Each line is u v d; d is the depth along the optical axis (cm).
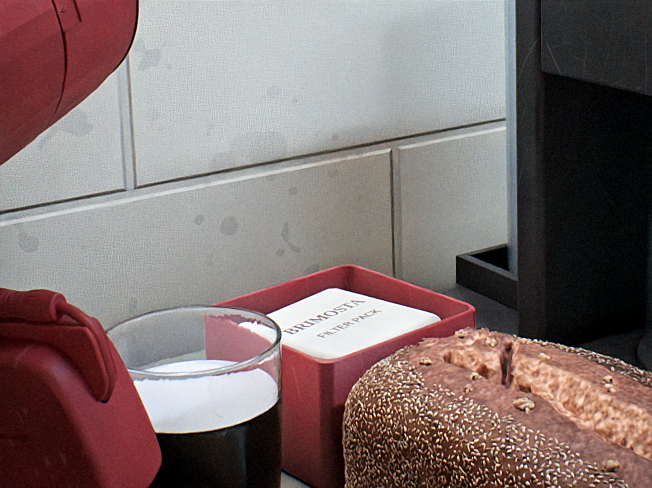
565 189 81.3
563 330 82.8
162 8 88.9
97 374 50.2
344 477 73.8
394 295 84.6
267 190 95.0
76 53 44.6
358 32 97.3
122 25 47.1
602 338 84.6
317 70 95.9
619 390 62.3
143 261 90.6
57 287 87.6
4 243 85.2
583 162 81.8
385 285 85.1
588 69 75.4
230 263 94.2
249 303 82.6
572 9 75.9
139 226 90.1
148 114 89.4
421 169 102.0
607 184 83.1
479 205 105.5
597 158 82.3
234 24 91.9
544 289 81.5
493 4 103.6
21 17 42.0
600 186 82.8
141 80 88.8
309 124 96.2
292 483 75.3
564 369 64.5
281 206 95.8
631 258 85.1
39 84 43.0
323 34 95.8
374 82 98.7
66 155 86.7
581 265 82.8
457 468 61.3
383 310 81.3
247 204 94.3
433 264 103.9
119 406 51.6
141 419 52.5
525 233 81.8
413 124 101.1
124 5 47.0
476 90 103.8
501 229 107.1
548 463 58.1
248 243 94.8
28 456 51.5
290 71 94.7
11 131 42.5
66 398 49.6
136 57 88.3
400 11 99.0
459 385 64.2
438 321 77.4
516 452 59.2
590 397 62.5
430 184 102.7
